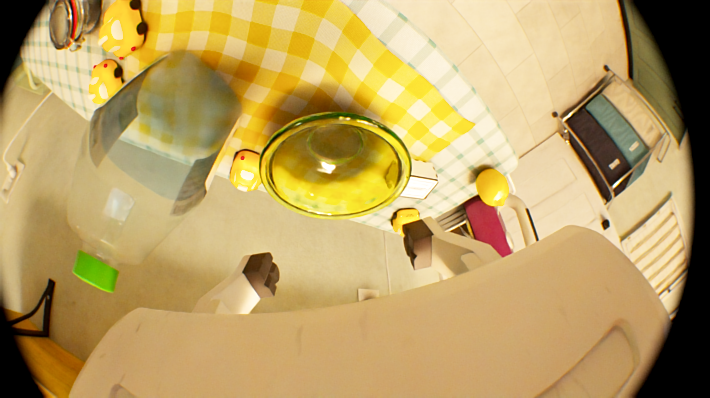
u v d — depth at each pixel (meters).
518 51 0.724
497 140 0.281
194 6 0.120
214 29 0.150
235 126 0.222
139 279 0.260
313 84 0.223
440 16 0.686
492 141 0.284
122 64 0.140
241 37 0.165
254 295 0.089
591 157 0.691
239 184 0.298
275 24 0.158
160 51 0.150
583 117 0.748
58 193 0.168
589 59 0.499
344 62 0.200
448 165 0.338
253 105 0.241
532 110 1.036
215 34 0.155
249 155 0.295
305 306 0.442
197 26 0.141
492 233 0.382
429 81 0.214
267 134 0.283
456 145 0.299
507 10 0.545
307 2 0.141
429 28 0.752
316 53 0.190
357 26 0.165
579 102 0.824
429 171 0.317
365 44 0.181
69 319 0.107
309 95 0.235
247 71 0.201
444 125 0.268
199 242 0.375
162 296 0.277
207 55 0.173
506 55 0.771
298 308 0.430
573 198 0.939
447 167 0.343
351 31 0.169
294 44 0.180
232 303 0.078
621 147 0.457
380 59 0.195
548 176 1.176
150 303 0.255
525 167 1.381
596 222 0.723
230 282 0.079
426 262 0.085
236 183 0.301
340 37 0.175
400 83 0.220
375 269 0.617
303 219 0.562
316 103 0.245
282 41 0.175
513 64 0.804
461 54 0.841
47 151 0.145
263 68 0.200
